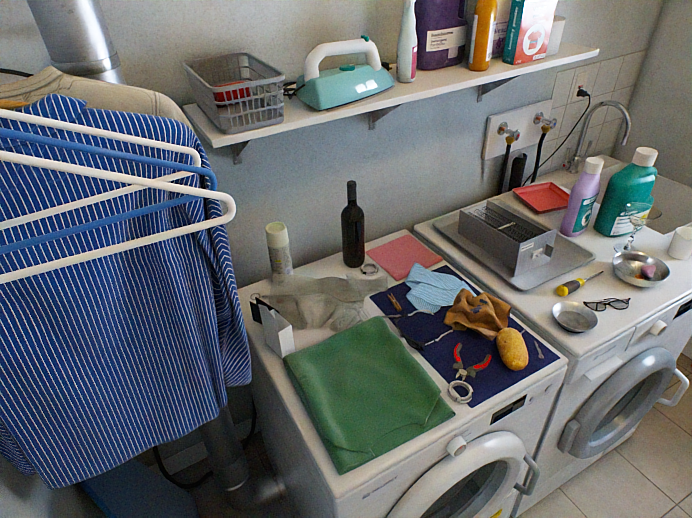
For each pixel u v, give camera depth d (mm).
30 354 756
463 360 1190
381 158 1666
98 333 811
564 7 1725
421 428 1036
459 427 1067
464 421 1058
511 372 1155
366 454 987
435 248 1629
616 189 1507
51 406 824
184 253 812
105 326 814
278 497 1743
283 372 1184
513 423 1229
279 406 1208
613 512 1793
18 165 619
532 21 1360
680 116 2060
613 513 1790
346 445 995
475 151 1888
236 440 1487
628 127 1901
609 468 1929
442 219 1690
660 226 2189
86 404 862
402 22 1254
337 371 1156
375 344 1215
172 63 1177
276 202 1543
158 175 711
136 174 699
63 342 782
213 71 1216
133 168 695
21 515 915
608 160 2283
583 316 1287
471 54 1361
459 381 1125
